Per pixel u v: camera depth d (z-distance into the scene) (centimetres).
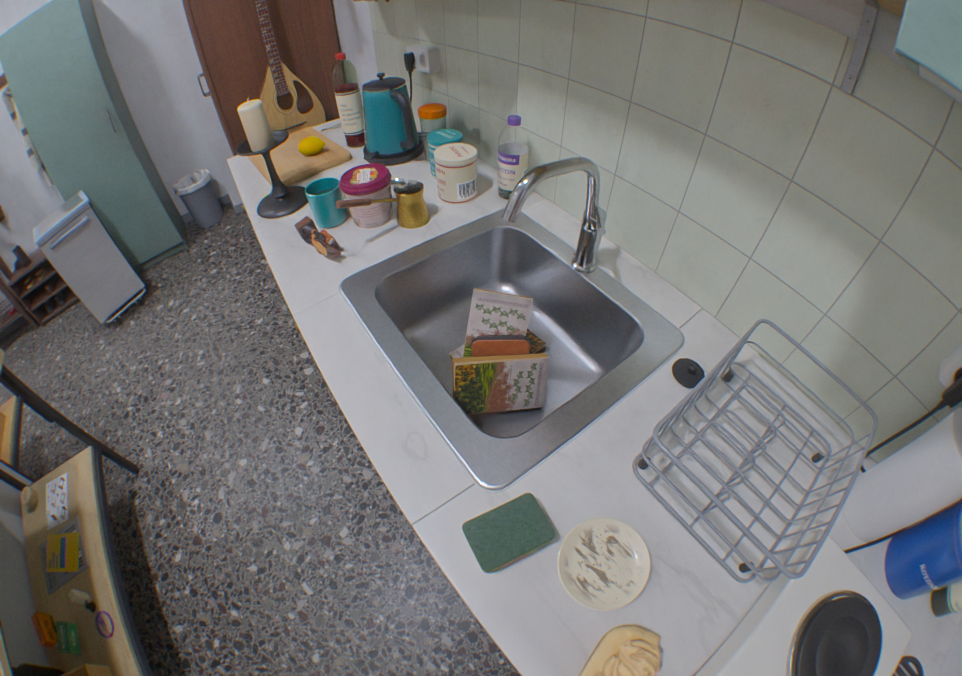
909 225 31.5
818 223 43.0
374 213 81.4
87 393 155.6
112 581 79.5
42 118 115.1
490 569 39.6
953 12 5.9
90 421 145.3
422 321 86.7
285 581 111.4
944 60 8.3
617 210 74.9
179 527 119.3
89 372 164.4
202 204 231.8
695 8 40.6
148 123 191.1
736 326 63.5
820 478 46.2
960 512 24.6
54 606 66.2
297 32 126.9
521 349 70.4
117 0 123.6
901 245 33.5
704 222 59.6
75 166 146.4
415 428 54.4
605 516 45.9
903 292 35.3
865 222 36.9
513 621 38.2
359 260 77.6
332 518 126.9
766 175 46.5
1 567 58.6
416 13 91.1
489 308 70.0
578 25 57.6
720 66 43.2
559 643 36.4
